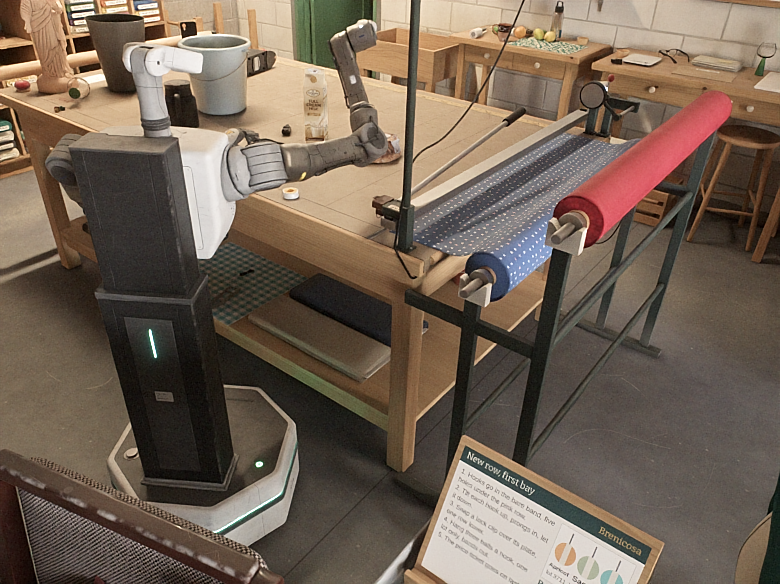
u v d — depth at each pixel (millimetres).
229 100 2584
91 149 1299
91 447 2273
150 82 1406
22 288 3118
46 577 1134
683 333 2960
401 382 1998
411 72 1456
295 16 5502
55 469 1046
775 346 2896
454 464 924
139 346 1553
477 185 2085
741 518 2096
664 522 2074
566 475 2227
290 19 5550
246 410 2087
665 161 1670
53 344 2758
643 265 3484
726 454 2332
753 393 2620
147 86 1405
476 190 2051
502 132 2539
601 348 2846
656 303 2696
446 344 2475
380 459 2264
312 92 2267
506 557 879
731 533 2046
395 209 1679
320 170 1662
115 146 1311
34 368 2622
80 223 3233
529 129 2579
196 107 2448
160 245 1411
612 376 2685
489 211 1919
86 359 2680
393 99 2877
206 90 2546
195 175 1441
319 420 2418
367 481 2180
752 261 3557
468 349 1700
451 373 2330
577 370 2712
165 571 967
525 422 1685
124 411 2429
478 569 900
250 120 2573
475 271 1610
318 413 2450
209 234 1522
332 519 2047
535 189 2069
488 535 894
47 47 2736
